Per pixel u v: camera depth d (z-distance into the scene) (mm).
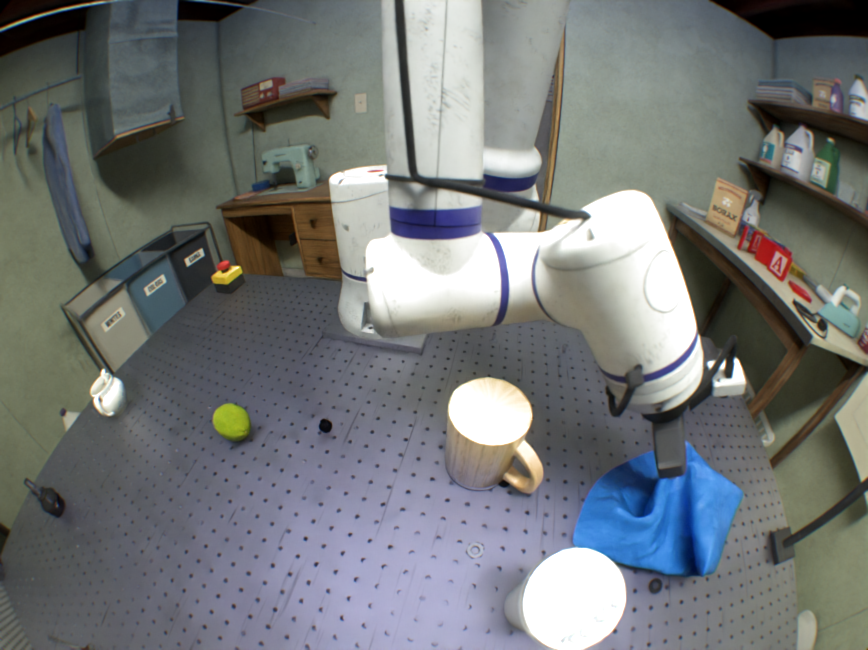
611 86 987
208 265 1272
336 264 1553
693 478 261
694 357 185
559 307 240
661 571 223
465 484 350
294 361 540
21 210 396
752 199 991
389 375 517
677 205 1230
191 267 1167
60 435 738
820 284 561
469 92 186
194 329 617
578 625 136
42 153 401
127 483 298
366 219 442
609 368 222
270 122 1500
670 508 273
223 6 938
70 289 807
